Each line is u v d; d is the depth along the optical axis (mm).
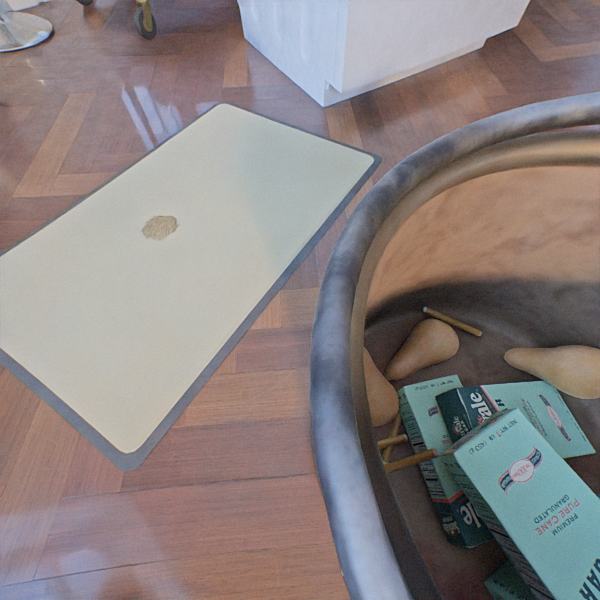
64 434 436
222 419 440
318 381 128
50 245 605
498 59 941
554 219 306
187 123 818
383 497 125
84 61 991
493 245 345
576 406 437
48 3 1202
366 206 176
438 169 209
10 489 406
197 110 848
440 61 933
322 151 735
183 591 351
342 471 109
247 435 429
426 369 468
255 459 414
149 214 642
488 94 851
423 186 218
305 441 423
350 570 97
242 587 351
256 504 388
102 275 566
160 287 549
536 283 379
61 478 409
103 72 958
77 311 529
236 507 387
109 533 379
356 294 173
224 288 545
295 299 537
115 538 376
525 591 298
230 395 457
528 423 300
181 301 534
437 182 223
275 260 574
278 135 772
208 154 739
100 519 386
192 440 427
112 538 376
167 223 625
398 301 458
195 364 476
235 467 409
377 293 329
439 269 377
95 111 852
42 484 407
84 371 475
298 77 879
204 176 699
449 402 366
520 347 482
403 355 443
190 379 465
